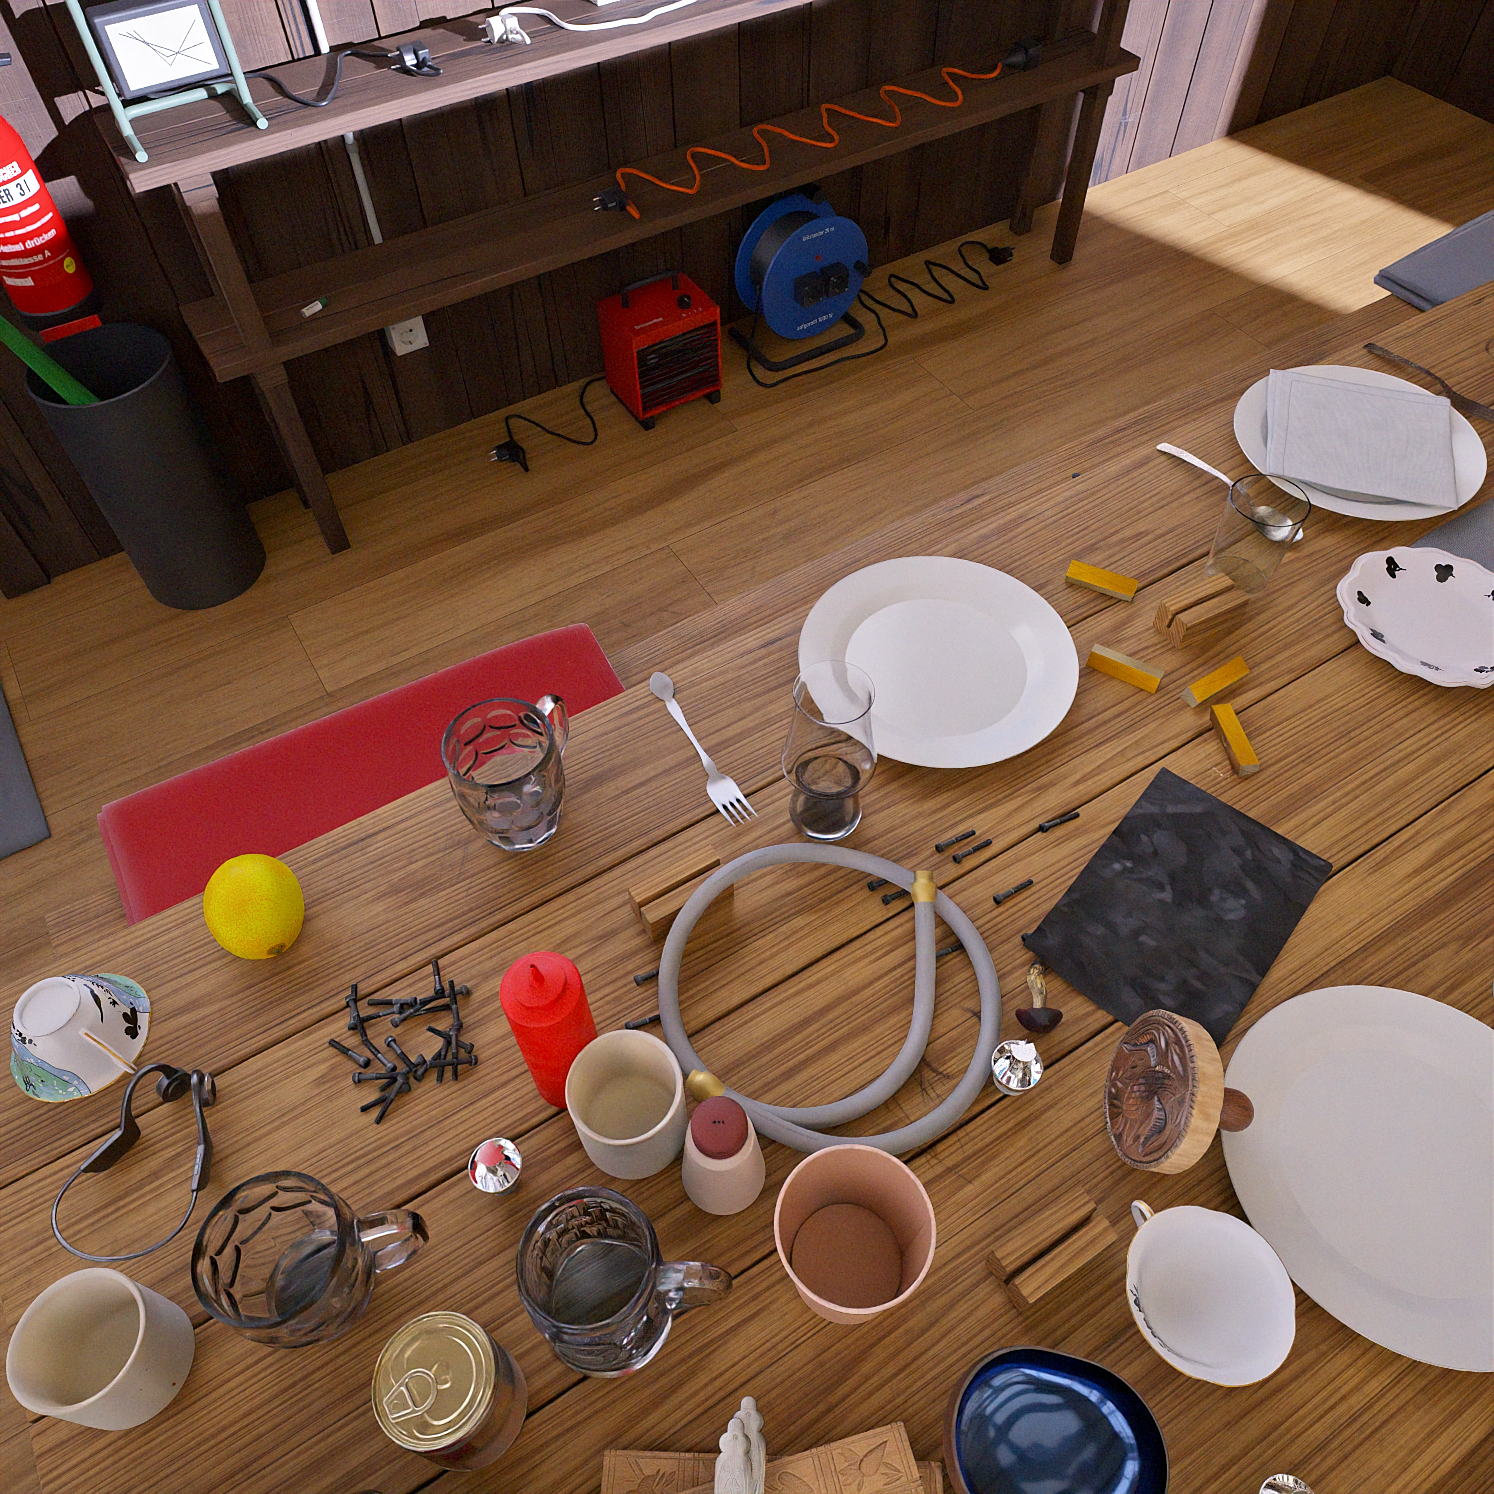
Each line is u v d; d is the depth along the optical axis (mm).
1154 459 1331
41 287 1812
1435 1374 773
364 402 2420
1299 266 2909
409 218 2205
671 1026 908
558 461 2507
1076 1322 796
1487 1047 888
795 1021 930
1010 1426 754
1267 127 3337
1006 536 1259
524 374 2586
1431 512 1241
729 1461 709
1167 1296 796
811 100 2498
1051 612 1162
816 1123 866
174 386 1970
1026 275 2905
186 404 2010
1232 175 3180
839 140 2378
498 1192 817
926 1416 764
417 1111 891
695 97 2349
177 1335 759
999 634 1165
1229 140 3295
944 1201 845
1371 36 3348
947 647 1156
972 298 2848
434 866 1022
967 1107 875
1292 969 950
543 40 1926
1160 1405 765
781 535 2358
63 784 2014
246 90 1767
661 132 2362
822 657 1137
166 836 1354
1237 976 944
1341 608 1188
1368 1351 782
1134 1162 821
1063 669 1120
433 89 1827
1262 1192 828
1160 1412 763
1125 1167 857
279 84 1838
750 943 972
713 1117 774
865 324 2791
